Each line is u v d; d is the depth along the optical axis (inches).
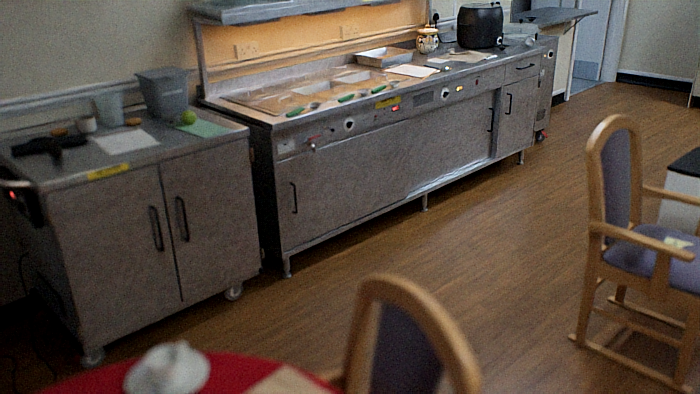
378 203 138.78
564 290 120.28
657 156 184.58
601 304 115.66
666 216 115.20
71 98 111.19
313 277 127.33
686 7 239.79
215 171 103.78
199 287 108.76
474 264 130.23
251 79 135.65
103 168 90.08
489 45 166.59
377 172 135.33
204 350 106.54
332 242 141.04
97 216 91.63
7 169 98.12
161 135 103.19
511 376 98.25
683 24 242.39
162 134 103.68
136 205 95.50
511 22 201.07
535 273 126.27
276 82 138.79
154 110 112.29
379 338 56.76
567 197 159.79
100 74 114.33
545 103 192.54
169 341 109.17
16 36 103.04
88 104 114.43
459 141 155.90
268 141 112.63
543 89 189.08
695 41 241.09
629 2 254.90
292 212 120.68
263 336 109.61
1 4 100.24
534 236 140.86
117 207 93.41
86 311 95.03
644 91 251.54
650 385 95.68
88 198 89.85
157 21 118.85
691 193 110.50
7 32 101.97
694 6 237.64
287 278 127.28
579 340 105.02
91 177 89.21
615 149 96.10
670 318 110.36
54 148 91.94
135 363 58.98
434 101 141.46
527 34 189.72
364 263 131.93
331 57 149.93
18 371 103.21
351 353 62.05
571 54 235.04
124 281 98.03
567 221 147.28
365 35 156.77
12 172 96.51
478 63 150.54
